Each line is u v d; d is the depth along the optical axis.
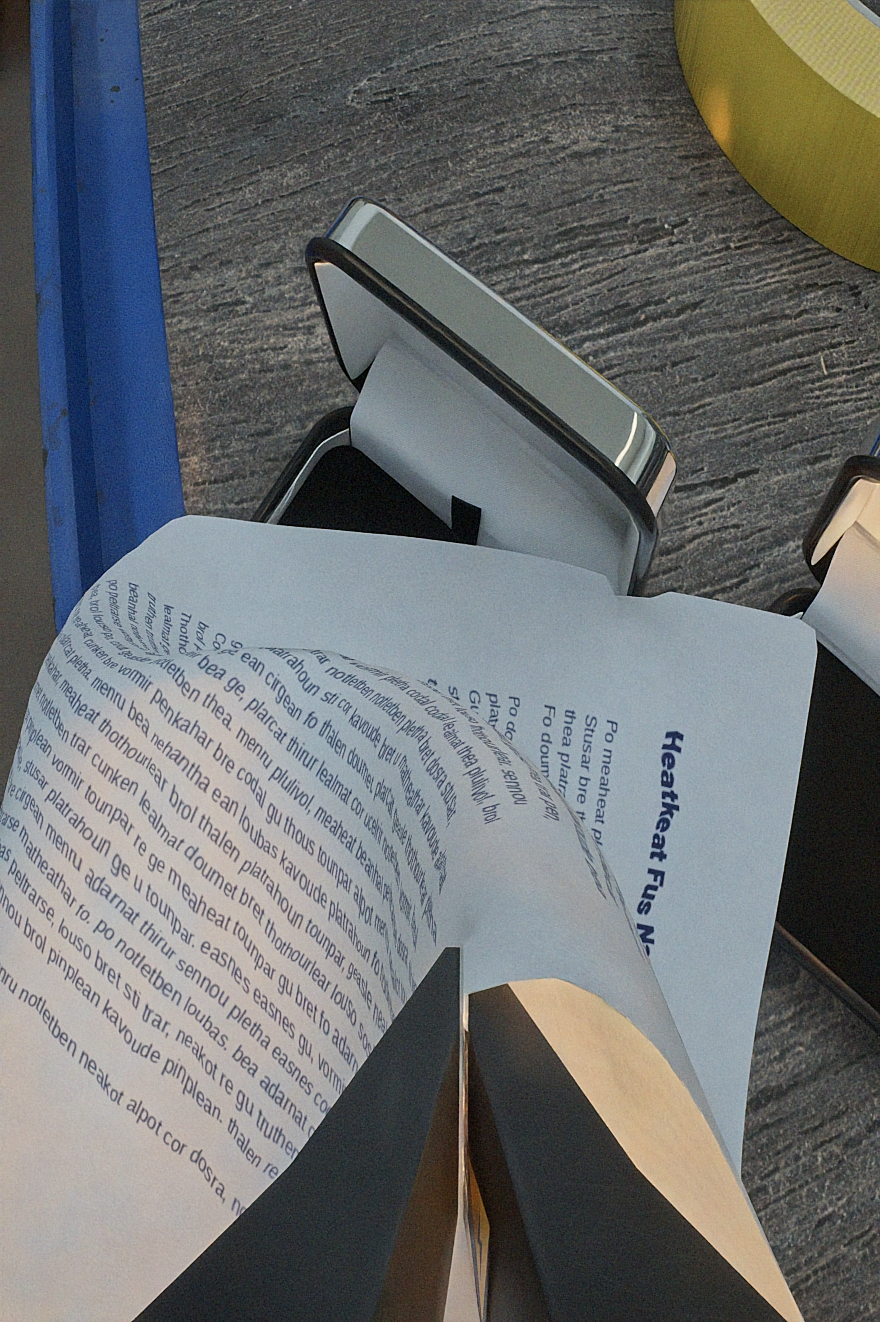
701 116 0.342
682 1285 0.074
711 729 0.253
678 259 0.325
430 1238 0.096
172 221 0.326
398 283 0.228
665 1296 0.073
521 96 0.341
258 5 0.351
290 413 0.308
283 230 0.325
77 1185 0.199
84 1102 0.202
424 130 0.336
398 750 0.184
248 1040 0.199
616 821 0.260
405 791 0.175
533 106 0.340
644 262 0.325
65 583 0.258
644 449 0.219
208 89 0.340
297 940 0.197
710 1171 0.163
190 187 0.329
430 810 0.163
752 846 0.255
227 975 0.203
